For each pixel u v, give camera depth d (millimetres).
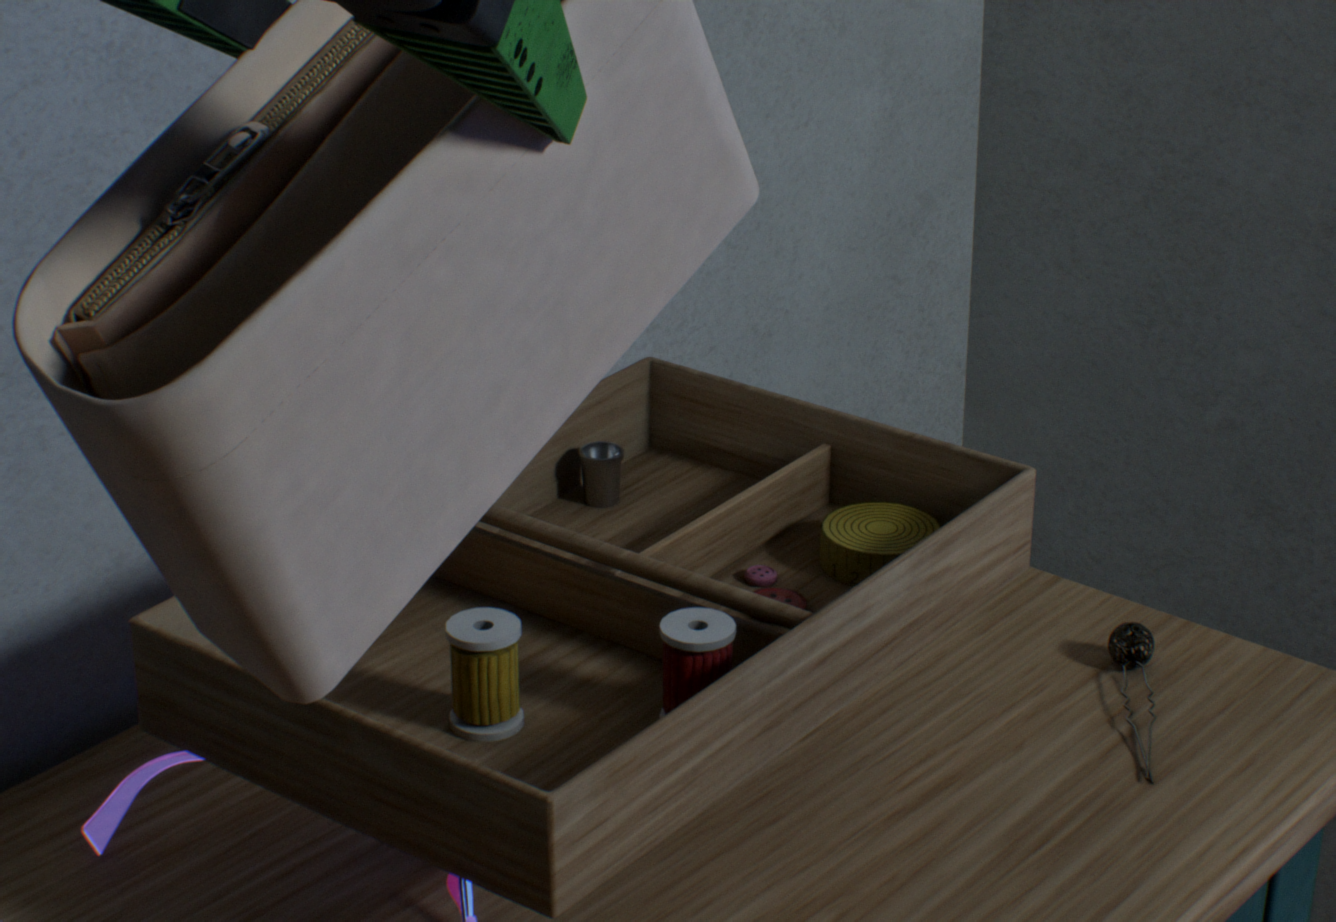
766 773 994
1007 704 1046
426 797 794
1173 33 1351
